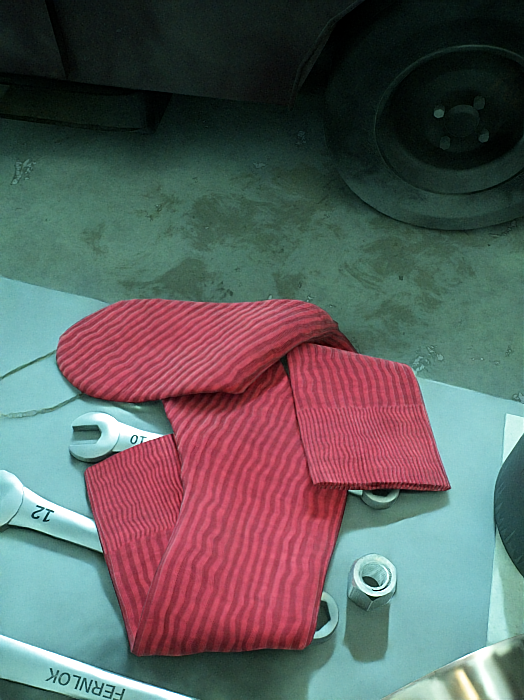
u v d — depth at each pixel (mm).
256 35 1302
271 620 265
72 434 338
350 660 279
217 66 1376
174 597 270
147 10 1297
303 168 1792
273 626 264
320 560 291
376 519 316
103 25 1342
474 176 1554
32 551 303
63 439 336
